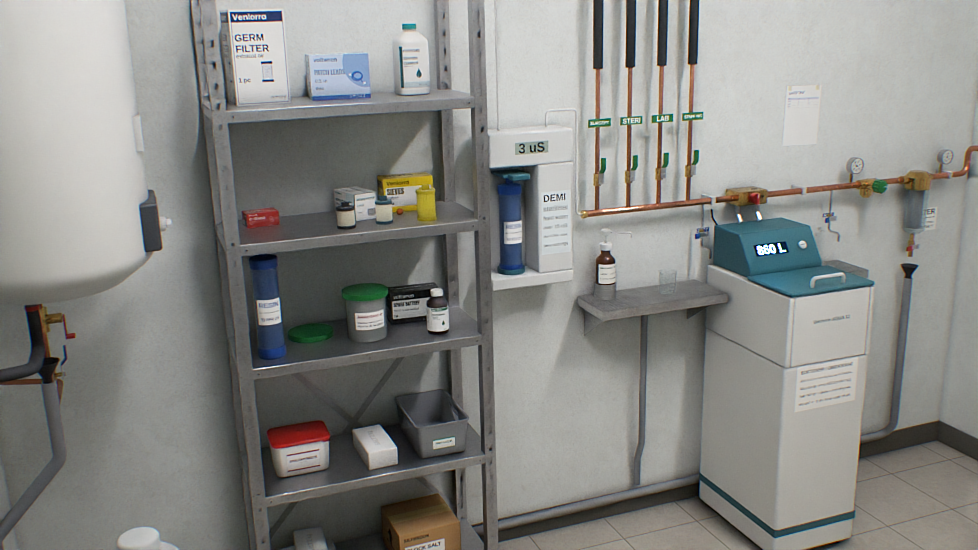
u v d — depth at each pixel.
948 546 3.199
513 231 2.914
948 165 3.626
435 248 2.940
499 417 3.177
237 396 2.789
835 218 3.381
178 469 2.817
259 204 2.709
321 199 2.771
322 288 2.839
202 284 2.706
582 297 3.138
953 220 3.707
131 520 2.803
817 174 3.409
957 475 3.678
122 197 1.992
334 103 2.428
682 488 3.536
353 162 2.778
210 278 2.711
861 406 3.086
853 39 3.319
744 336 3.112
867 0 3.299
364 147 2.779
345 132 2.748
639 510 3.481
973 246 3.689
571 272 2.995
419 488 3.133
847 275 3.041
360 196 2.629
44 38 1.805
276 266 2.507
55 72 1.830
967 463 3.772
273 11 2.395
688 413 3.466
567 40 2.928
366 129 2.768
